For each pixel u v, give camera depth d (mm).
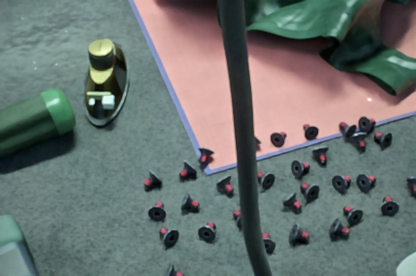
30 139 393
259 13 501
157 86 452
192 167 391
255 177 170
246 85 151
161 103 440
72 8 510
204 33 489
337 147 416
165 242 359
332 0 442
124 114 433
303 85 452
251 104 155
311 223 376
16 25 495
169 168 402
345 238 369
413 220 378
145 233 370
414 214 381
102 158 407
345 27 417
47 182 394
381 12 509
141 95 445
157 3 514
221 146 413
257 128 424
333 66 460
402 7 514
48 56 471
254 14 499
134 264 356
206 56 472
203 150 399
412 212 382
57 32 490
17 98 442
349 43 460
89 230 371
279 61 469
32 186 392
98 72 426
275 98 443
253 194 173
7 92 446
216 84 452
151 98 444
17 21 498
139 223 375
